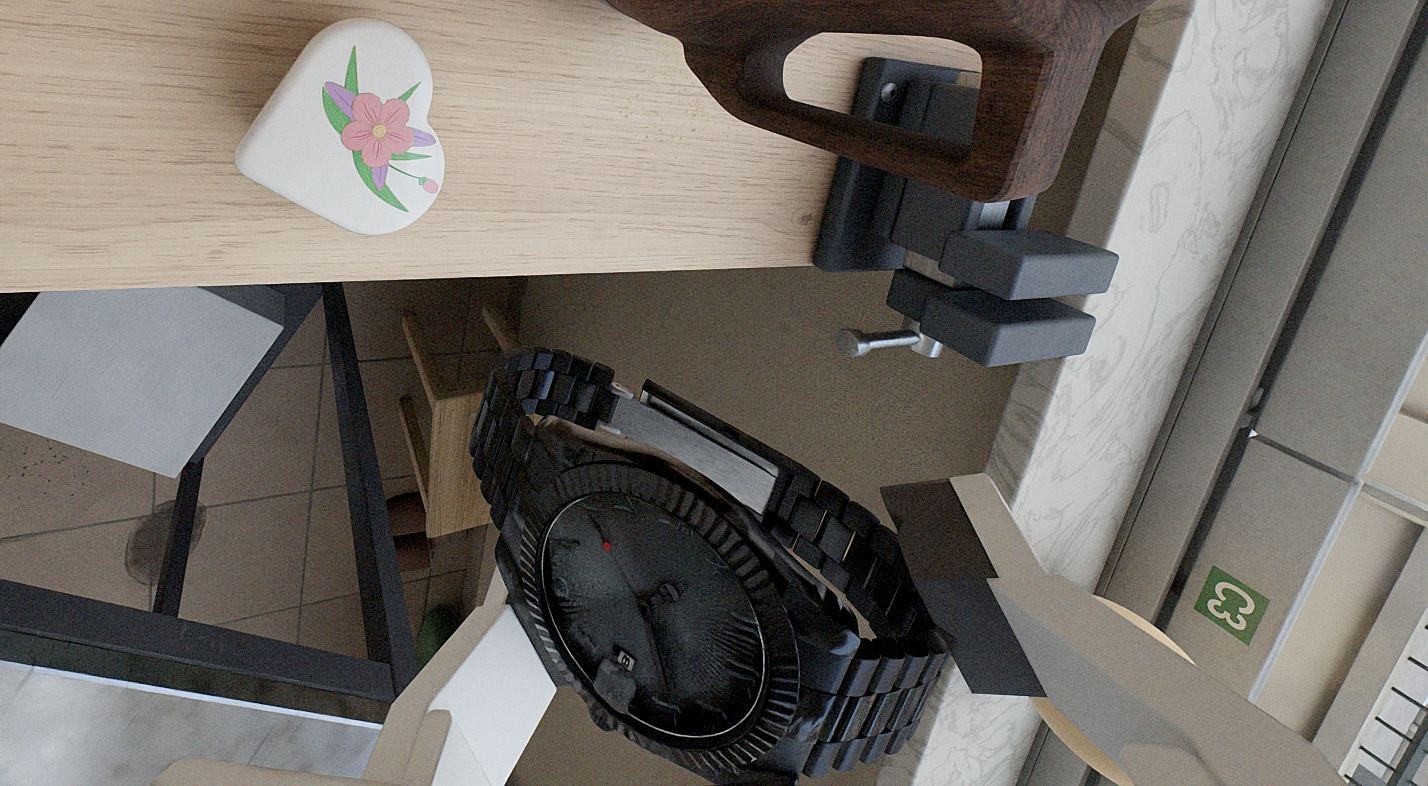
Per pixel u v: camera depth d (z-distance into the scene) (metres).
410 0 0.247
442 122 0.264
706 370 0.762
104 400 0.807
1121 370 0.388
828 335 0.602
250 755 0.336
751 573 0.074
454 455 1.028
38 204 0.218
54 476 1.121
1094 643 0.059
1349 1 0.370
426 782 0.079
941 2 0.127
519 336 1.317
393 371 1.319
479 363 1.393
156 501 1.200
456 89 0.263
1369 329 0.363
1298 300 0.401
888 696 0.076
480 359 1.391
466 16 0.257
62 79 0.211
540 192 0.290
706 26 0.200
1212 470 0.410
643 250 0.320
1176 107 0.336
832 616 0.072
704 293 0.775
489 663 0.096
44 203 0.218
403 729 0.087
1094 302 0.355
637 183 0.309
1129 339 0.382
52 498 1.129
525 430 0.098
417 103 0.213
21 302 0.836
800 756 0.074
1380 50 0.359
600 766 0.923
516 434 0.100
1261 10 0.344
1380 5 0.360
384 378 1.315
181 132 0.229
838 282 0.596
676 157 0.314
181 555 0.824
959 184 0.145
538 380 0.129
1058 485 0.395
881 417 0.546
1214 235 0.389
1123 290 0.364
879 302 0.555
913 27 0.144
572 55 0.279
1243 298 0.402
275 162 0.200
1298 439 0.385
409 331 1.224
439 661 0.096
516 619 0.100
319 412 1.281
